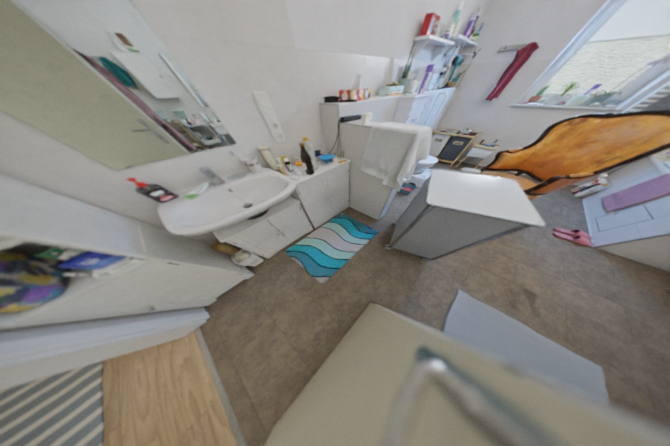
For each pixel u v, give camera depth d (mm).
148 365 819
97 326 575
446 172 832
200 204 731
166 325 745
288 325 938
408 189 1949
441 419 166
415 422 186
